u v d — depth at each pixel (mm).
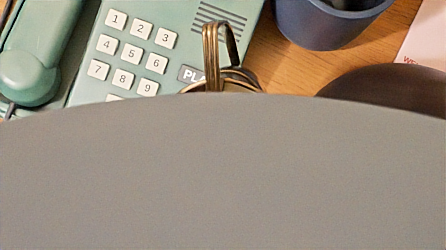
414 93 310
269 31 454
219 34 393
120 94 395
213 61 188
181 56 394
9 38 367
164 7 392
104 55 393
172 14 392
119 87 395
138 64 393
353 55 458
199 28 393
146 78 395
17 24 370
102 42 389
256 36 451
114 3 391
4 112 383
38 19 371
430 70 347
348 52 458
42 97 377
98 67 390
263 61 448
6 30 393
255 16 394
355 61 457
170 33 389
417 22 466
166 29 393
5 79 360
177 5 392
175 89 395
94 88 395
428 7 470
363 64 457
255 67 446
